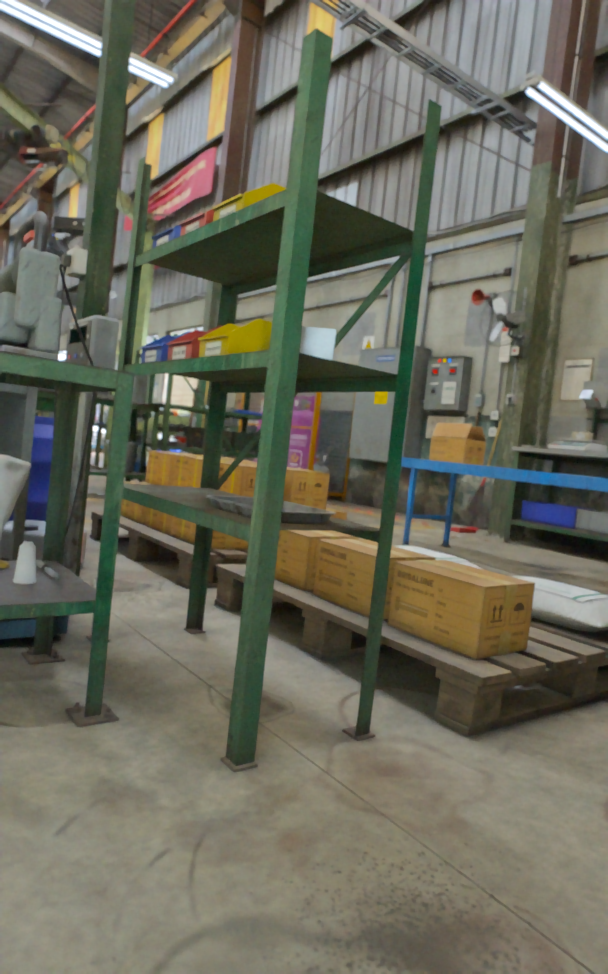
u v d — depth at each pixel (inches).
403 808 43.68
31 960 28.22
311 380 62.81
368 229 53.01
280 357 45.51
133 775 44.11
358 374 55.02
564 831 43.03
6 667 60.63
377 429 290.28
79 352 74.58
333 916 32.78
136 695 57.58
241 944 30.31
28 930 29.82
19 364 46.22
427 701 63.89
